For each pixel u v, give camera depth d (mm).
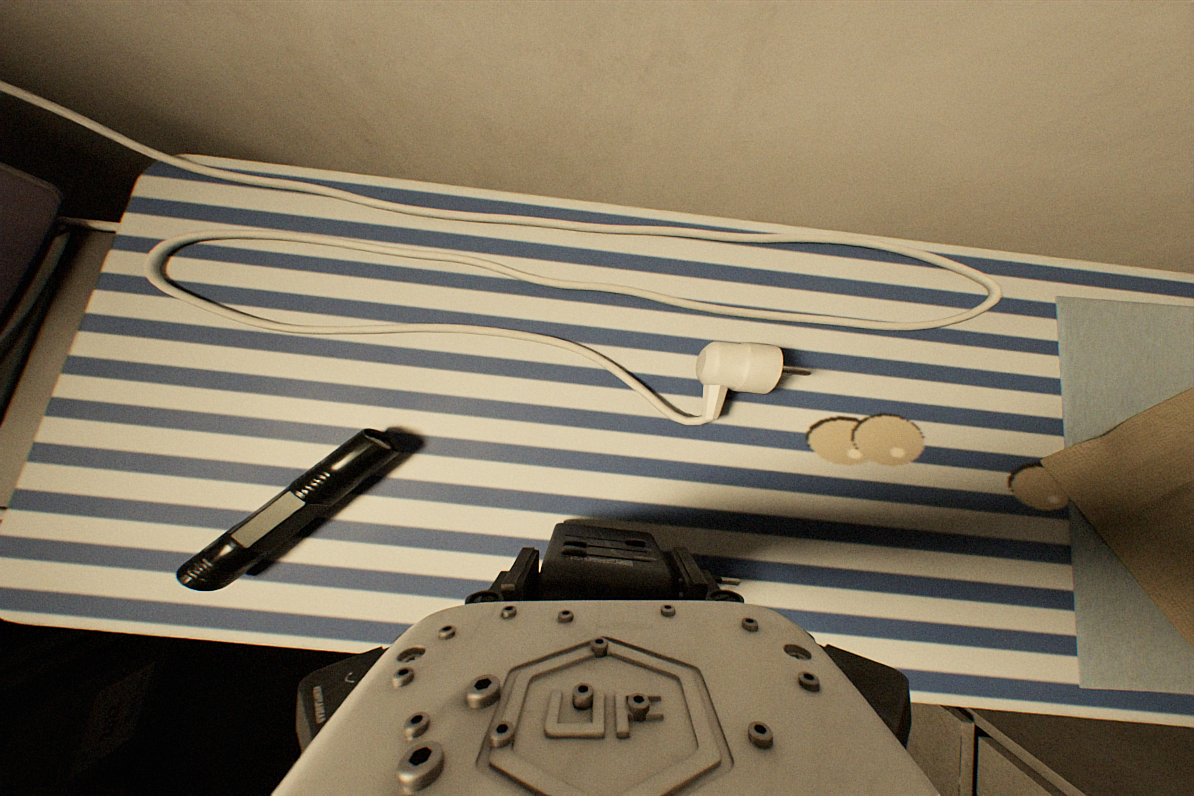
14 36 221
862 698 73
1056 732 503
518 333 230
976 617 223
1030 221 291
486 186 319
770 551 224
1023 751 467
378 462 204
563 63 202
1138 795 415
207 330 229
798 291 247
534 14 179
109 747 809
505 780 55
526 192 322
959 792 495
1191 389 247
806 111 216
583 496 224
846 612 221
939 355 245
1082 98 192
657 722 65
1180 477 238
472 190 248
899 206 289
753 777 55
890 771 57
